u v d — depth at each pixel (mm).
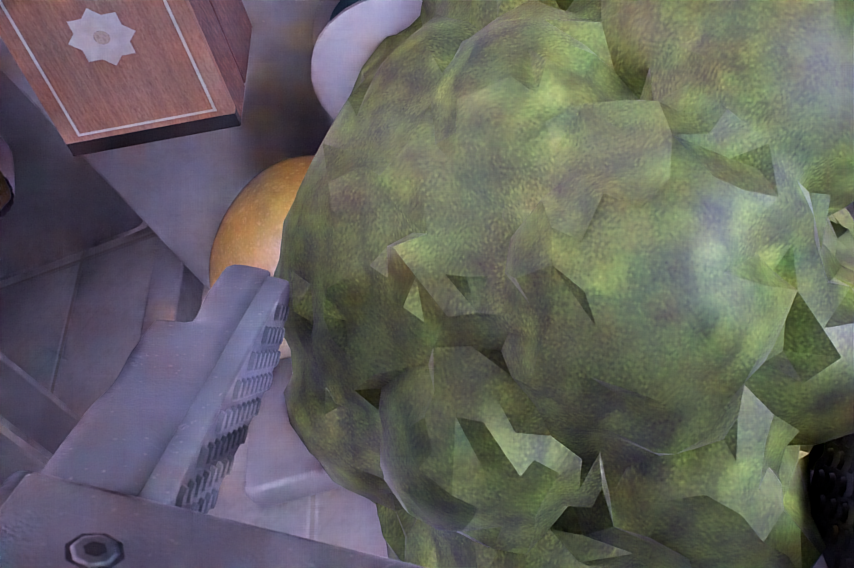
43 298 801
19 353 774
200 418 136
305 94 511
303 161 512
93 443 125
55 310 786
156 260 712
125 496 99
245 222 493
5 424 578
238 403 155
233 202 513
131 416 132
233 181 550
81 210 784
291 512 589
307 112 519
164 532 95
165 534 95
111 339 740
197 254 589
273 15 478
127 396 136
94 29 402
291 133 528
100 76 418
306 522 581
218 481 149
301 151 537
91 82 420
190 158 538
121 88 422
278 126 524
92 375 726
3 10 395
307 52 493
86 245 782
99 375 723
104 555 91
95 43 407
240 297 166
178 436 132
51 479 98
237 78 445
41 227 794
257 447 596
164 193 555
